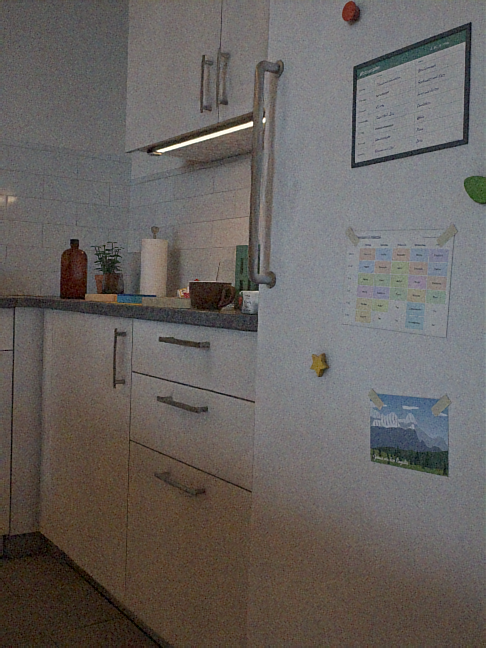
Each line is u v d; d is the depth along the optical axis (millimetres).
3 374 2393
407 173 1039
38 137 3012
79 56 3094
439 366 989
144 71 2375
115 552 1972
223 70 1981
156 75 2305
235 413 1491
